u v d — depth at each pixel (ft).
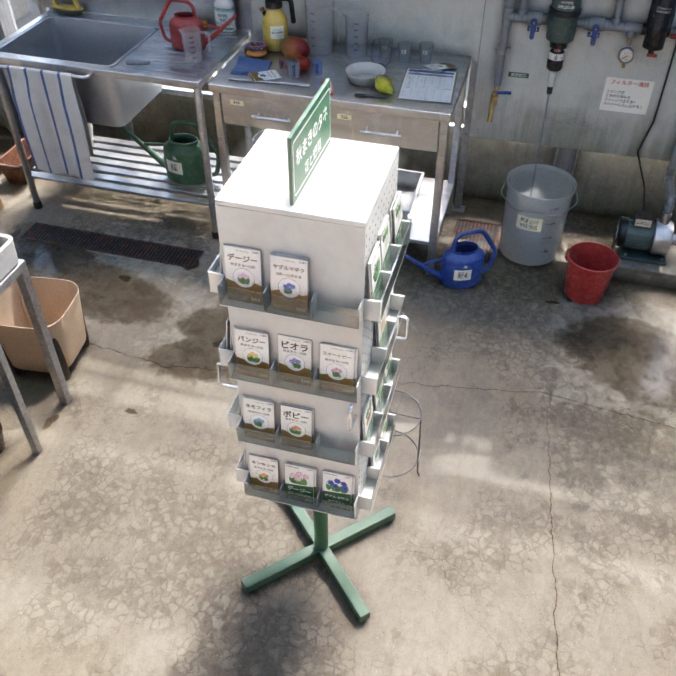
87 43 12.315
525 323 10.744
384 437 6.979
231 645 7.215
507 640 7.280
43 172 13.683
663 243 11.126
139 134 14.173
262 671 7.033
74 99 10.826
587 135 11.495
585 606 7.549
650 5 10.154
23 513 8.294
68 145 11.392
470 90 11.555
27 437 8.715
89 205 12.896
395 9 11.036
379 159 5.118
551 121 11.497
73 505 8.378
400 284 11.380
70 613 7.438
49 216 12.634
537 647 7.231
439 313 10.889
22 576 7.730
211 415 9.387
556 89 11.175
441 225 11.562
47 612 7.443
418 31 11.150
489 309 10.967
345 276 4.852
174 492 8.521
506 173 12.773
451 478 8.705
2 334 9.242
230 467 8.790
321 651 7.180
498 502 8.465
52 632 7.292
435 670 7.057
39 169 12.604
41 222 12.499
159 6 11.958
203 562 7.869
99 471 8.729
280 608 7.499
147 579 7.719
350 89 10.305
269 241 4.828
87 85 11.066
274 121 10.558
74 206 12.867
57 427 9.214
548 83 10.859
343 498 6.334
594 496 8.540
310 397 5.690
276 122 10.560
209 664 7.077
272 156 5.132
